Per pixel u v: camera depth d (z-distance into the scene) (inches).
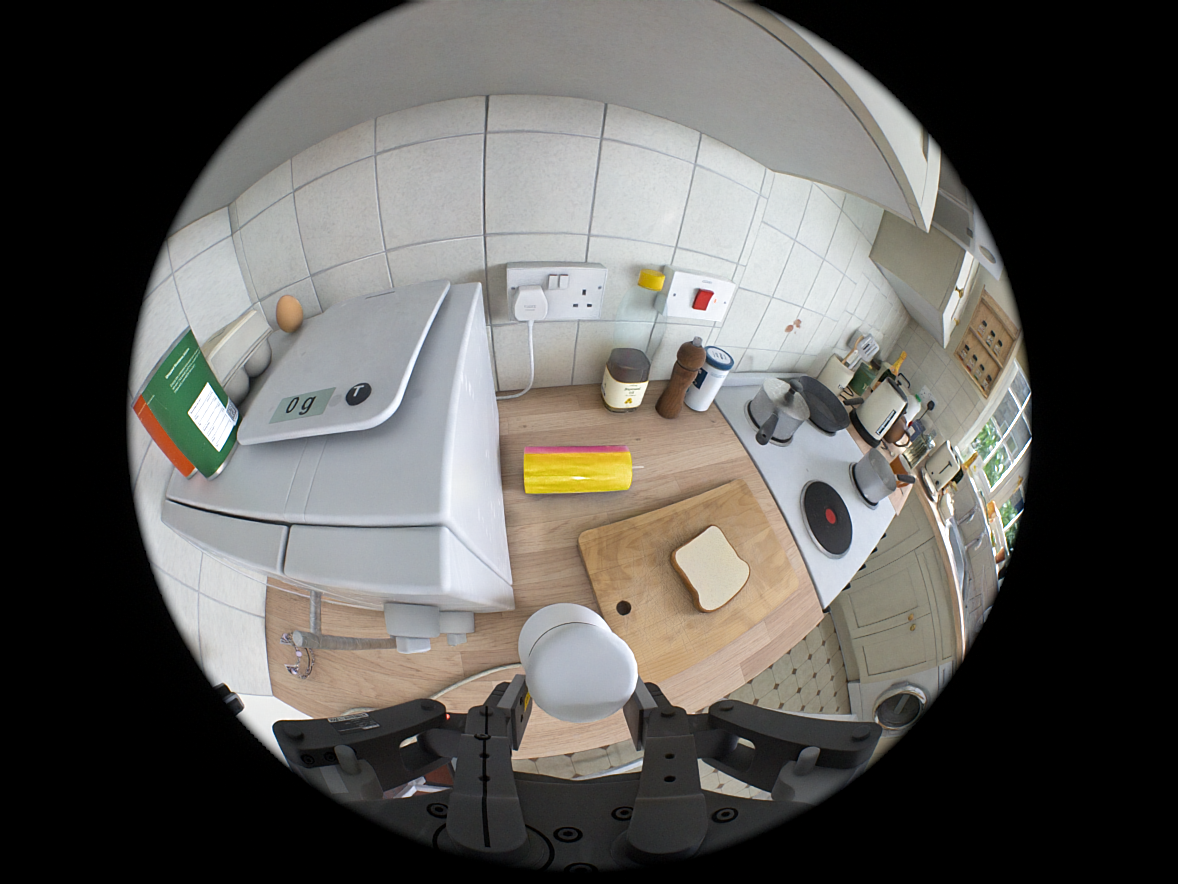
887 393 18.51
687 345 16.49
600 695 2.39
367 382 5.07
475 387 8.95
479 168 8.84
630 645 9.41
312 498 3.62
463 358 7.19
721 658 9.12
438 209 9.89
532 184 10.23
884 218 9.76
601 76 4.22
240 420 3.91
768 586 11.18
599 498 15.54
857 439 22.35
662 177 10.72
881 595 20.86
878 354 31.55
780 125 3.78
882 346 29.70
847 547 12.66
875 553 25.70
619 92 5.53
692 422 20.70
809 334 23.18
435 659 8.19
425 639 4.58
